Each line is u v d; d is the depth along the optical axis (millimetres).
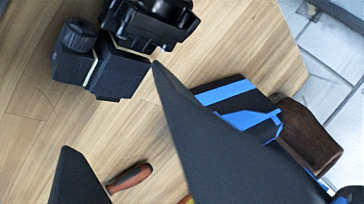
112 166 338
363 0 523
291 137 425
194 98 100
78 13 180
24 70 182
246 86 340
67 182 105
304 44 598
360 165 459
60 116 233
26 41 168
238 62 347
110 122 280
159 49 251
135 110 291
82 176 115
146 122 317
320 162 389
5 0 155
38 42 175
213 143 56
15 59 171
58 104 223
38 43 176
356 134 480
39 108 213
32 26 164
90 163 307
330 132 516
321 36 575
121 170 358
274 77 445
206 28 269
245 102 315
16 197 265
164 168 431
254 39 333
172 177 476
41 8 160
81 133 264
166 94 80
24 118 209
